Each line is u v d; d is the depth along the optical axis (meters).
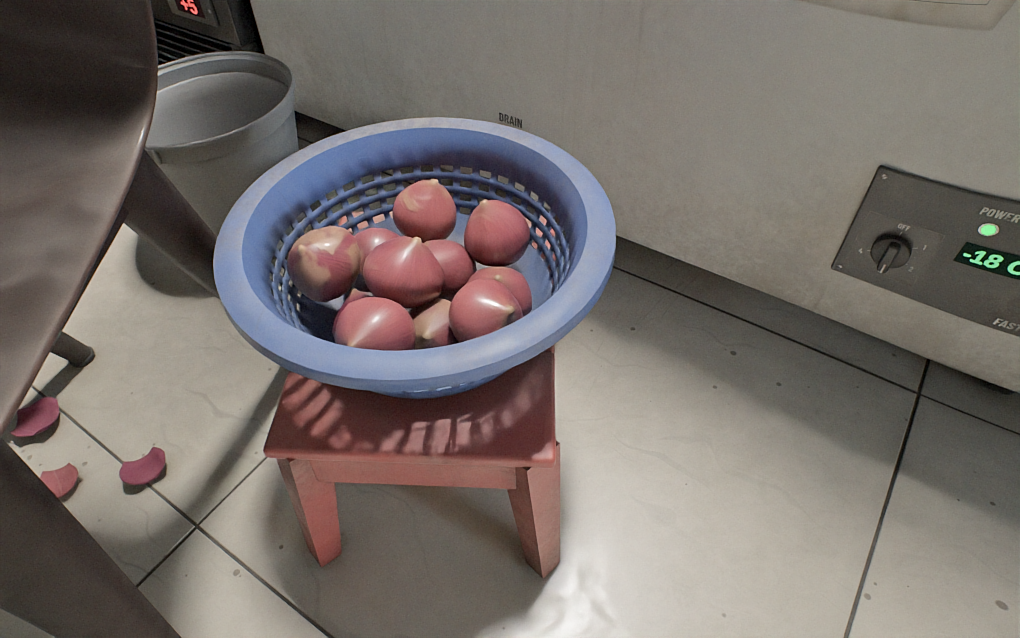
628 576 0.636
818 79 0.584
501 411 0.518
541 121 0.804
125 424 0.773
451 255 0.551
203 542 0.671
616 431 0.746
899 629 0.594
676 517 0.675
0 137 0.429
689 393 0.778
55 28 0.422
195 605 0.628
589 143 0.783
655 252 0.947
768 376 0.792
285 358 0.422
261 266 0.511
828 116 0.600
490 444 0.498
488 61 0.791
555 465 0.522
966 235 0.593
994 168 0.552
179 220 0.505
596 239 0.485
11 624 0.625
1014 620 0.603
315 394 0.535
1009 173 0.549
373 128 0.598
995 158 0.547
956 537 0.650
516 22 0.732
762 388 0.780
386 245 0.502
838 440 0.729
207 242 0.550
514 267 0.617
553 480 0.534
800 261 0.720
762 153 0.664
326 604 0.626
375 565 0.651
